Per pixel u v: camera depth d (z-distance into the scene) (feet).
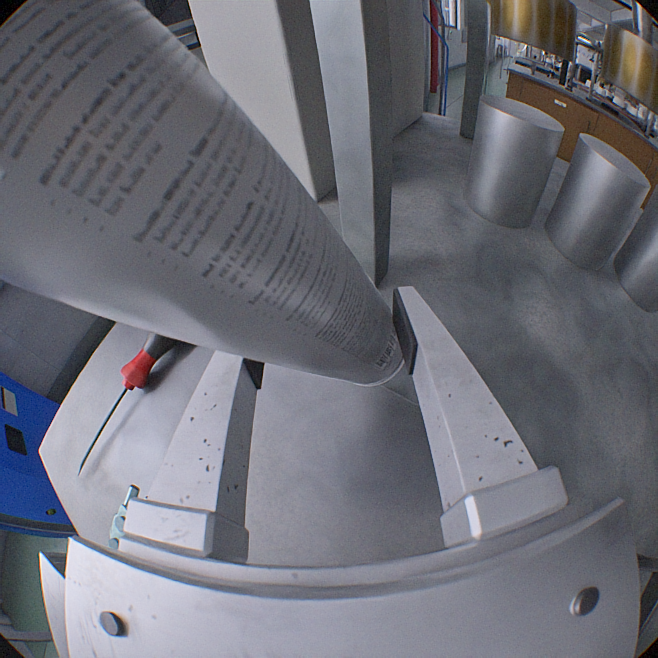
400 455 0.647
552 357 0.744
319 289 0.206
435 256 0.991
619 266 0.834
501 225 1.045
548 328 0.795
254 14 0.496
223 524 0.185
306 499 0.617
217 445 0.229
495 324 0.829
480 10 0.674
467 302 0.881
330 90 0.430
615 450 0.545
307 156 0.999
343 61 0.362
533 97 4.371
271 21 0.514
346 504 0.602
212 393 0.274
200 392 0.276
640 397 0.596
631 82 0.228
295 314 0.200
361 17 0.267
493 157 0.834
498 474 0.182
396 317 0.378
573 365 0.717
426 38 3.099
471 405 0.234
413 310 0.339
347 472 0.642
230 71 0.752
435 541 0.526
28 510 1.715
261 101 0.841
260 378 0.347
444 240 1.028
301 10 0.519
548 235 0.995
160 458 0.693
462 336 0.825
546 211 1.086
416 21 0.983
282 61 0.653
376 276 0.880
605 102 3.040
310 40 0.642
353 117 0.465
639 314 0.749
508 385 0.728
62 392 3.889
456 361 0.274
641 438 0.526
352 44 0.323
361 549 0.541
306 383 0.769
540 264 0.928
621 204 0.580
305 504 0.611
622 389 0.633
